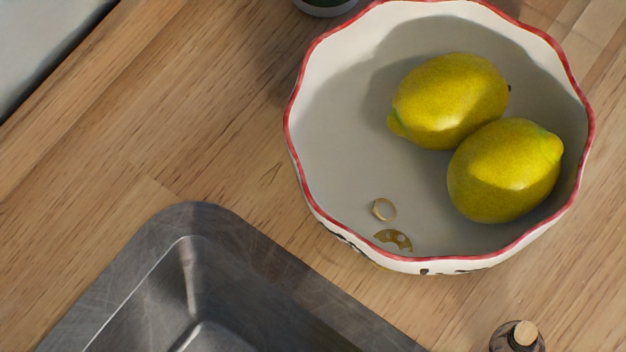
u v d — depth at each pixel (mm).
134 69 1030
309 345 999
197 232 968
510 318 945
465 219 967
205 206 978
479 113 939
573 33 1047
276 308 984
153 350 1053
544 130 921
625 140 1010
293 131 933
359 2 1061
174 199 981
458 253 945
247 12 1055
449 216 968
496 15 957
